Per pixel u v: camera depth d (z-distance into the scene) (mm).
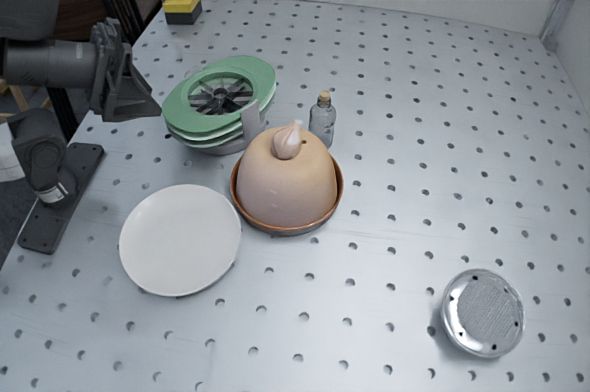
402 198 539
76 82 410
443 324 413
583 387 371
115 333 428
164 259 479
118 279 470
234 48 762
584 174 563
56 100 1412
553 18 742
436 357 409
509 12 788
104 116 438
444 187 550
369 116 637
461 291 416
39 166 442
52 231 499
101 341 421
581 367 385
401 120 632
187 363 410
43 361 402
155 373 405
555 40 766
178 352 417
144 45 783
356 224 516
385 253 490
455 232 505
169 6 784
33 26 338
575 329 414
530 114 648
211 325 437
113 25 439
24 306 442
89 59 405
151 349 418
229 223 504
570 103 672
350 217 522
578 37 684
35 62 367
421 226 512
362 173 566
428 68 719
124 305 449
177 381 398
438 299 450
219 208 519
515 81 705
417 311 443
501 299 407
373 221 518
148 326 435
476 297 410
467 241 497
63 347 414
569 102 673
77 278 469
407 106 653
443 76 705
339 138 608
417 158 583
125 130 626
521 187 549
